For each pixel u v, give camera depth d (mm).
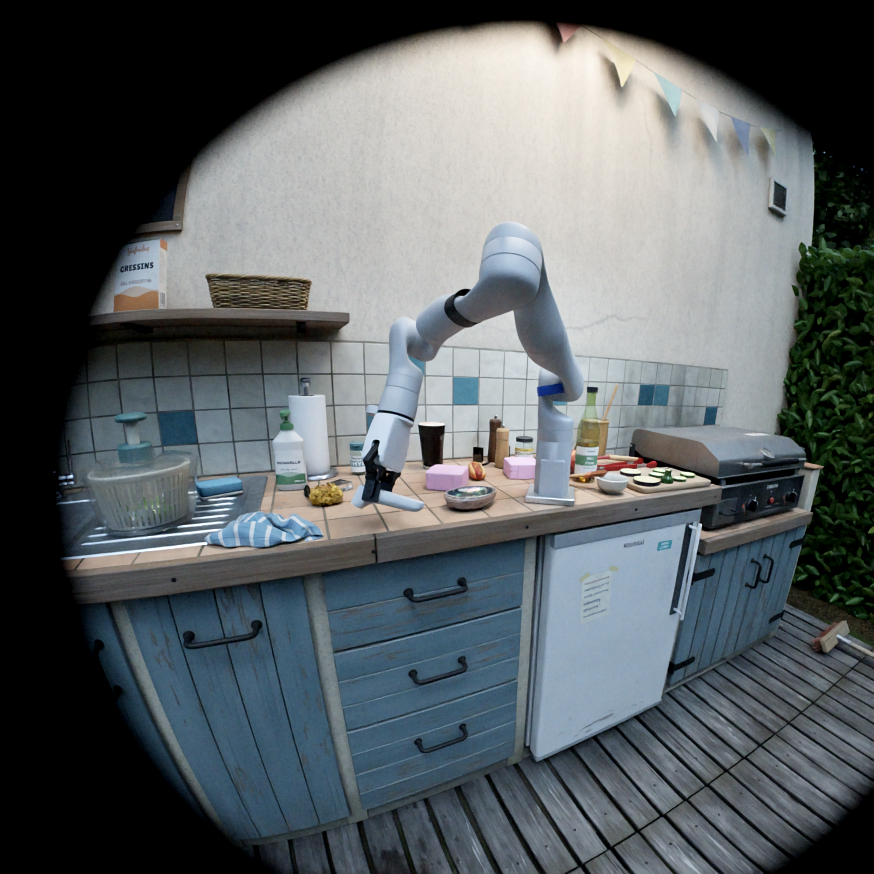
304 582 792
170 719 697
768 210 1989
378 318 1265
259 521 722
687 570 1313
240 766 794
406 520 874
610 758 1306
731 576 1538
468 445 1500
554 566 1029
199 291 1009
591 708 1270
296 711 829
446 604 943
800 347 2331
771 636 1943
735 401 2234
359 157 1101
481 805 1110
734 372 2166
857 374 2096
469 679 1037
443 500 1017
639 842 1005
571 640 1133
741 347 2144
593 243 1553
